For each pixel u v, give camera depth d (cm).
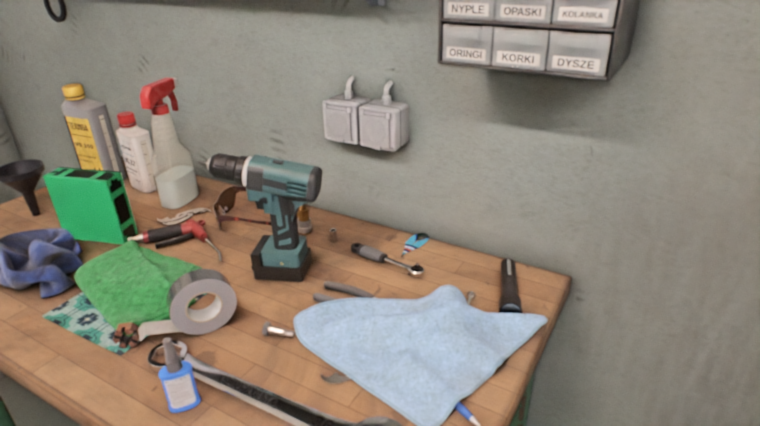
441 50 71.7
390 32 90.5
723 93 69.6
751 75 67.2
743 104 69.0
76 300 88.7
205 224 110.6
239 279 92.9
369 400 68.5
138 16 121.3
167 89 110.3
